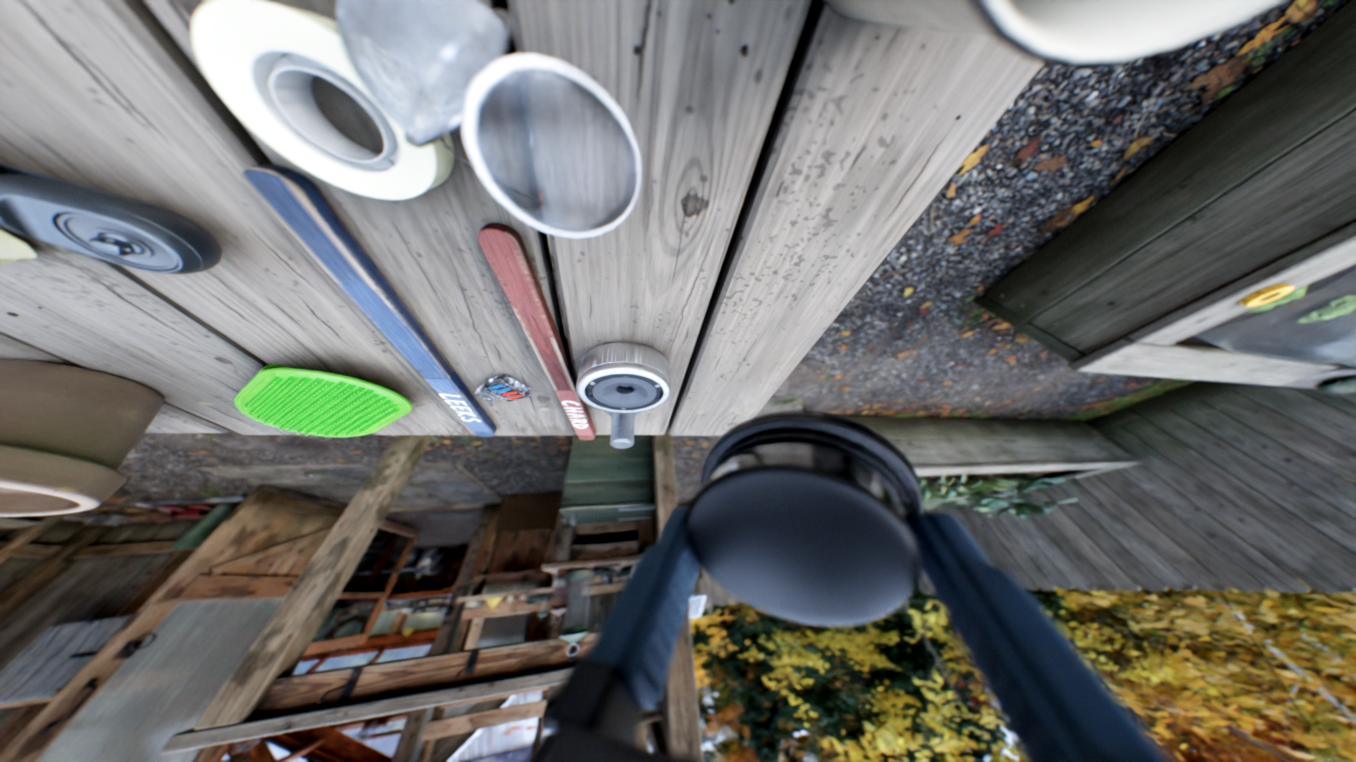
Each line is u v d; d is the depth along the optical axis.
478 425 0.300
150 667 1.559
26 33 0.093
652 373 0.218
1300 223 0.636
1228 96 0.722
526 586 2.587
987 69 0.122
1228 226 0.712
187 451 1.620
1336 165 0.606
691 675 0.964
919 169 0.151
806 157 0.141
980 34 0.066
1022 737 0.051
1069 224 0.970
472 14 0.075
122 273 0.158
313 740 2.586
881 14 0.083
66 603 1.955
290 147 0.109
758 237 0.173
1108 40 0.056
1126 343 0.841
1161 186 0.805
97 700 1.412
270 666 0.819
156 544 2.208
